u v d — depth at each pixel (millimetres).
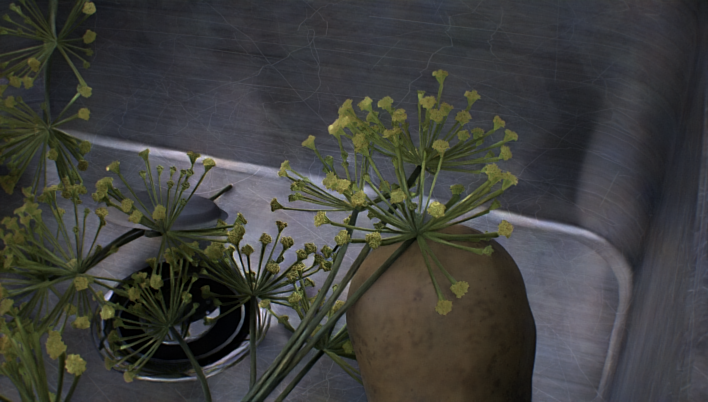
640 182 438
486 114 473
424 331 317
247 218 508
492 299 318
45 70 455
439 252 324
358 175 523
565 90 449
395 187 413
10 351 264
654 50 410
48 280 415
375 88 491
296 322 435
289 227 499
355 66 489
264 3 491
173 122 557
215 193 529
